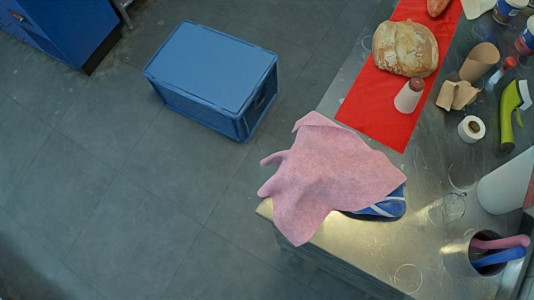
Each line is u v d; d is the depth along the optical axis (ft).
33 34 5.473
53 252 5.503
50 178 5.911
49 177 5.918
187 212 5.693
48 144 6.120
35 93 6.491
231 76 5.232
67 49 5.526
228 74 5.244
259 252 5.491
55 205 5.756
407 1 3.285
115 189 5.827
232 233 5.584
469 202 2.665
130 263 5.452
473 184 2.709
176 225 5.632
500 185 2.331
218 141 6.050
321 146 2.644
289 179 2.428
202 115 5.860
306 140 2.601
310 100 6.255
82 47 5.837
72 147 6.086
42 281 5.350
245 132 5.777
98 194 5.805
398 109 2.891
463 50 3.105
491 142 2.817
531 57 3.097
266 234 5.573
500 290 2.399
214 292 5.315
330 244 2.594
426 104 2.926
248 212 5.680
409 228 2.616
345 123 2.875
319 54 6.553
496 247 2.042
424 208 2.659
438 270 2.516
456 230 2.602
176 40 5.474
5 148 6.128
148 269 5.423
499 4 3.066
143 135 6.117
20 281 5.342
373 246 2.583
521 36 2.998
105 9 5.850
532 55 3.106
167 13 6.972
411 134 2.839
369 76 3.008
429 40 2.783
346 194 2.502
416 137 2.835
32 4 4.377
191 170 5.904
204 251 5.505
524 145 2.806
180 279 5.376
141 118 6.220
